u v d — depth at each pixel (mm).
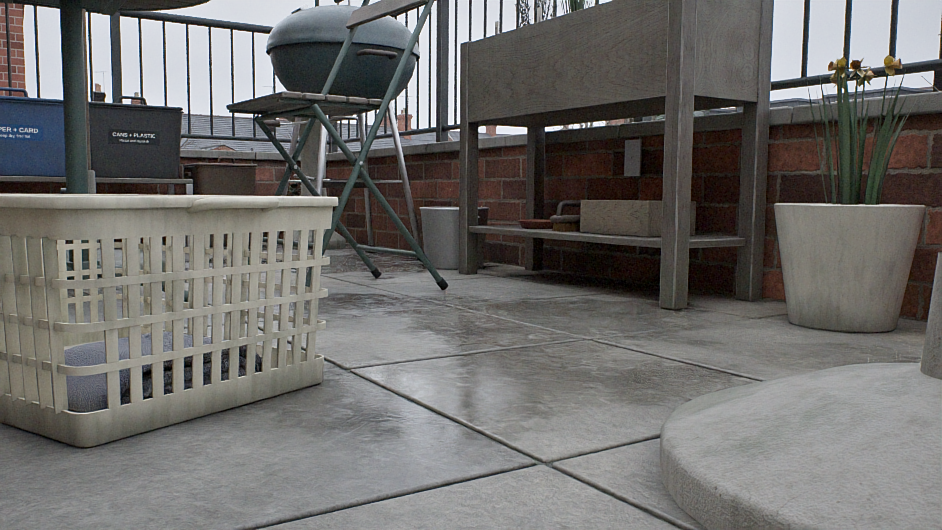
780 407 647
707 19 1674
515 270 2537
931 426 552
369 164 3658
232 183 3522
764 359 1177
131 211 748
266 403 909
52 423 760
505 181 2744
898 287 1408
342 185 2860
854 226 1371
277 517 591
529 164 2510
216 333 851
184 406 827
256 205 836
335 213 1762
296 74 2724
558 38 1974
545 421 849
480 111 2284
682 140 1656
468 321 1505
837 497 513
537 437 793
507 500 626
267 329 913
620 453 745
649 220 1831
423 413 873
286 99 1713
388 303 1746
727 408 693
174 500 621
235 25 3906
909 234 1386
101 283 731
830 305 1420
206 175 3456
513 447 768
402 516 593
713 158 1979
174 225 790
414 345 1262
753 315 1612
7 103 2997
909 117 1566
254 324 895
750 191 1808
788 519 508
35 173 3081
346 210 3901
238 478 669
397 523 581
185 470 688
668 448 655
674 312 1652
